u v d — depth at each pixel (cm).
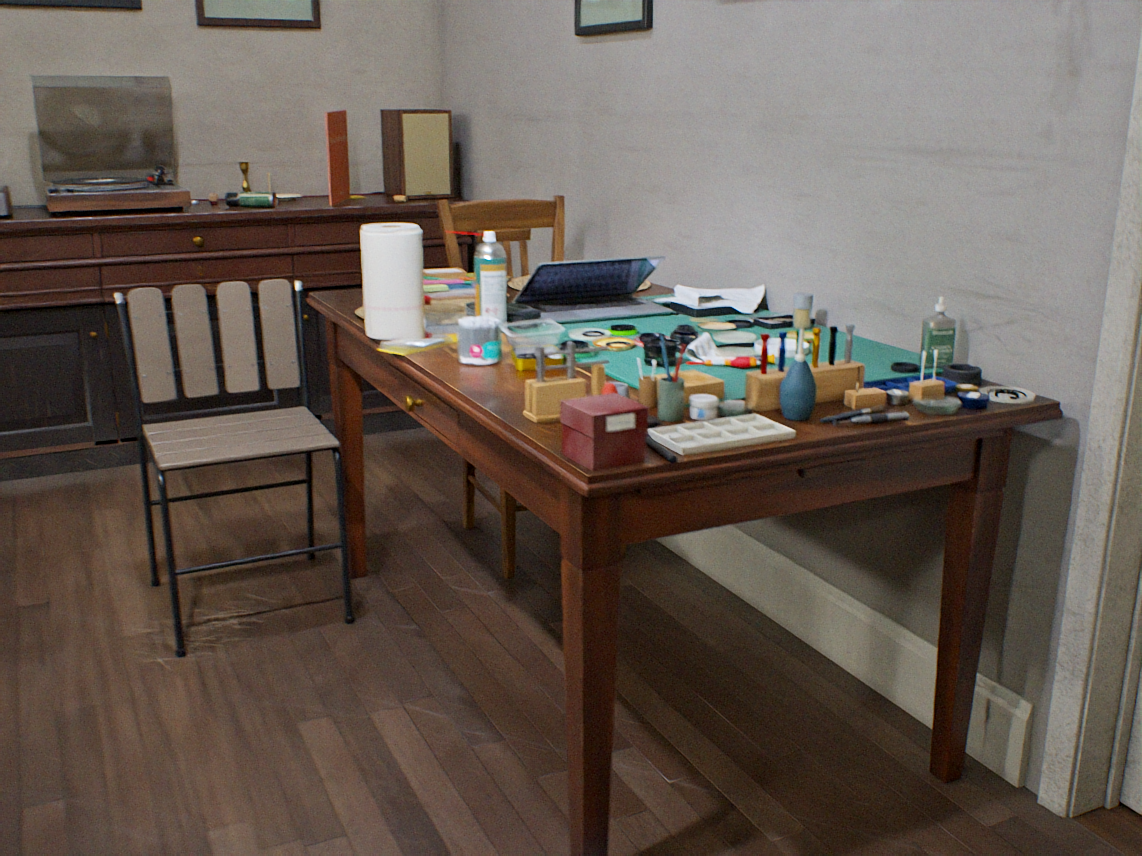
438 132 412.2
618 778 210.9
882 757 217.6
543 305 259.8
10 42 377.2
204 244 375.7
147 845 192.1
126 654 257.6
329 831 195.7
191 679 246.6
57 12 380.9
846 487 179.0
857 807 202.4
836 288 240.1
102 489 365.3
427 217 408.6
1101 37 175.0
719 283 280.8
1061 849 191.1
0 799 204.7
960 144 203.8
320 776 211.6
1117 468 181.5
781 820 198.7
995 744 211.8
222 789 207.6
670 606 281.8
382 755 218.3
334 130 391.7
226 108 411.8
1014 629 206.2
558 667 251.9
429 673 249.2
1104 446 181.8
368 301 230.0
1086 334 184.2
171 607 281.2
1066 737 196.2
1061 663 195.0
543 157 365.5
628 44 307.2
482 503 352.8
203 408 395.4
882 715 232.4
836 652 253.0
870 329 231.9
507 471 183.2
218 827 196.8
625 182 318.1
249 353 285.5
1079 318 185.0
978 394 181.3
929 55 207.9
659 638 265.3
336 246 394.1
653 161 302.7
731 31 263.2
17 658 255.9
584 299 267.4
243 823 197.9
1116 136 174.8
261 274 386.2
